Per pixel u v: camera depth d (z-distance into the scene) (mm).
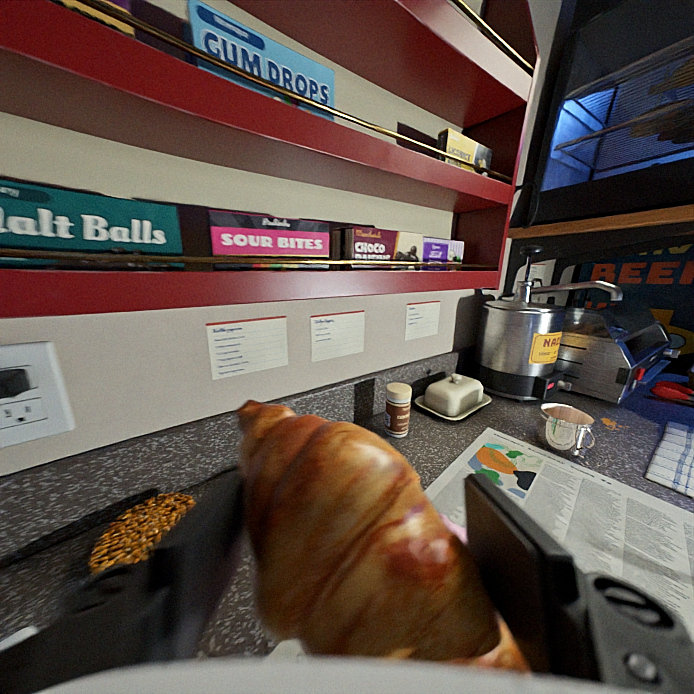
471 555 85
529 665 67
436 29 368
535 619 63
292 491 84
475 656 69
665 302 997
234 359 433
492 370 702
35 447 327
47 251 213
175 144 299
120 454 357
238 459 453
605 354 667
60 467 328
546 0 678
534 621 64
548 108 793
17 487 313
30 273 209
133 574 61
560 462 479
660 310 1007
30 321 302
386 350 628
